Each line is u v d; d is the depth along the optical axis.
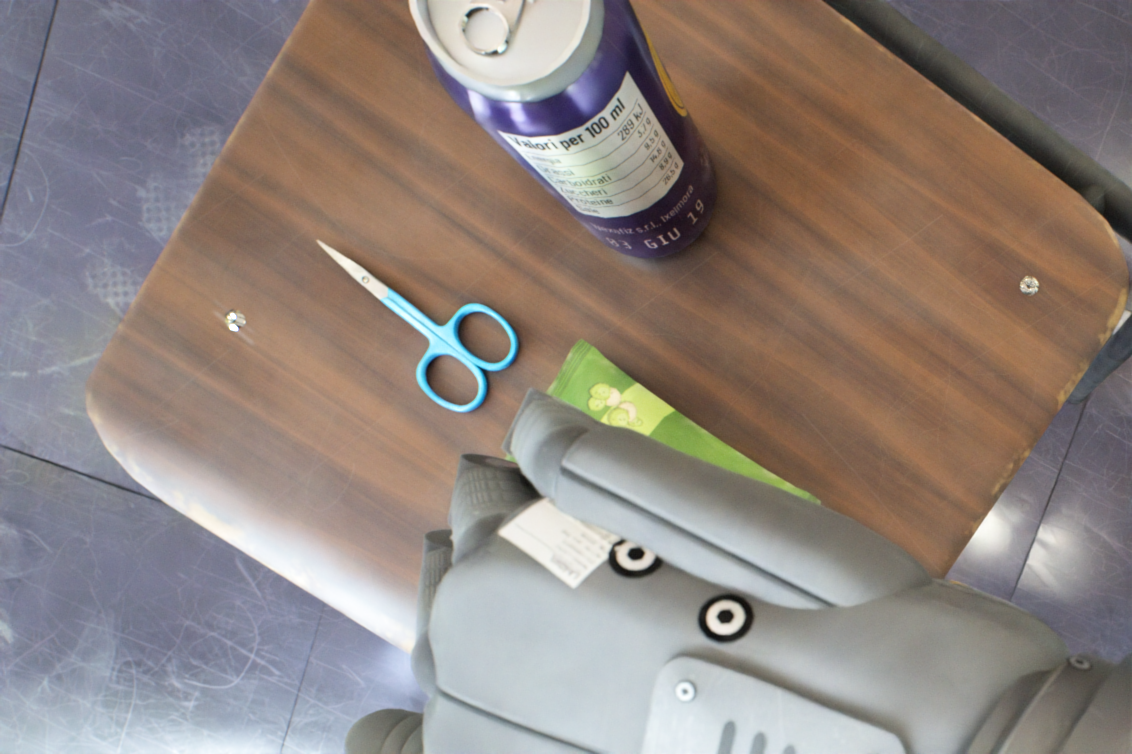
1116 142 0.746
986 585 0.789
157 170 0.712
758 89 0.306
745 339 0.316
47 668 0.757
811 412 0.321
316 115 0.300
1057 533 0.786
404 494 0.317
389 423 0.314
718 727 0.098
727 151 0.308
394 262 0.307
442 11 0.196
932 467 0.325
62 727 0.764
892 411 0.322
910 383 0.321
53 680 0.759
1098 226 0.317
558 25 0.198
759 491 0.107
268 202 0.302
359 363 0.311
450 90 0.206
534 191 0.306
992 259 0.317
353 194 0.303
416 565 0.320
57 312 0.722
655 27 0.302
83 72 0.700
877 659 0.097
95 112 0.704
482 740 0.107
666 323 0.314
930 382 0.321
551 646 0.100
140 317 0.305
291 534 0.318
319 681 0.770
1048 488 0.781
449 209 0.306
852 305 0.316
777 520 0.104
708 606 0.100
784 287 0.315
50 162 0.707
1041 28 0.732
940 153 0.311
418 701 0.776
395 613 0.325
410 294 0.309
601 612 0.099
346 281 0.307
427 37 0.194
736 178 0.309
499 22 0.197
